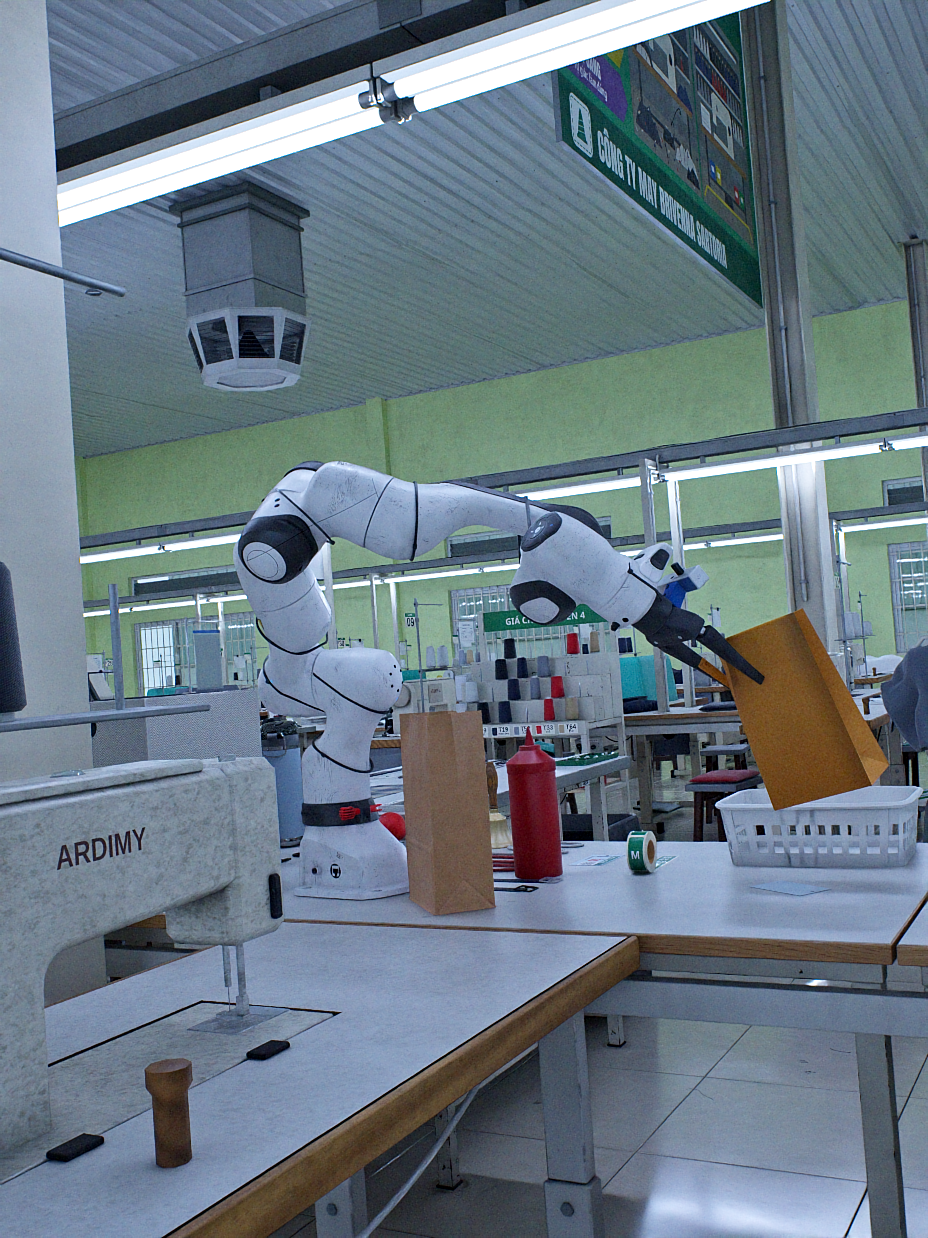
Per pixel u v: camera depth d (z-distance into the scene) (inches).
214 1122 38.71
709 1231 91.30
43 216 71.64
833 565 431.97
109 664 423.24
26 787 39.77
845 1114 111.71
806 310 265.20
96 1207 33.00
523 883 75.94
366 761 79.30
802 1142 106.19
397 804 103.75
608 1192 99.14
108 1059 46.09
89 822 41.46
